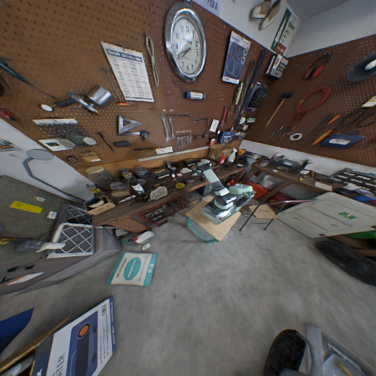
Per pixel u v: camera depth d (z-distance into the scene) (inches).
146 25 22.15
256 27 33.19
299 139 55.42
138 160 44.51
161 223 59.70
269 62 43.20
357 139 40.77
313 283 40.54
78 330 23.92
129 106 30.50
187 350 28.61
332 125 44.95
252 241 53.26
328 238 55.45
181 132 46.57
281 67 45.61
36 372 16.82
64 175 35.51
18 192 27.44
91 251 35.93
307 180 49.98
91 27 19.29
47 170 32.08
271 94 55.03
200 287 38.91
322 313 34.47
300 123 52.13
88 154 33.32
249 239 54.07
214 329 31.47
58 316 32.79
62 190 38.81
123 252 46.24
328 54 36.86
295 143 57.52
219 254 48.07
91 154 33.79
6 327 26.71
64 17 17.52
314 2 32.42
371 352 28.97
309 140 51.63
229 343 29.62
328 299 37.11
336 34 35.41
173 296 36.87
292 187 71.04
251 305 35.56
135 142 39.12
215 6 25.64
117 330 30.95
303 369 26.83
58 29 18.31
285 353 25.87
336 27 34.85
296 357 25.21
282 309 34.98
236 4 27.26
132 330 31.01
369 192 41.64
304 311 34.73
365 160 42.98
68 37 18.88
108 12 19.10
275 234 56.62
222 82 39.67
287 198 64.76
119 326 31.53
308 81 44.04
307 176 53.20
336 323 32.88
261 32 34.94
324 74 40.39
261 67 43.66
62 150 29.88
